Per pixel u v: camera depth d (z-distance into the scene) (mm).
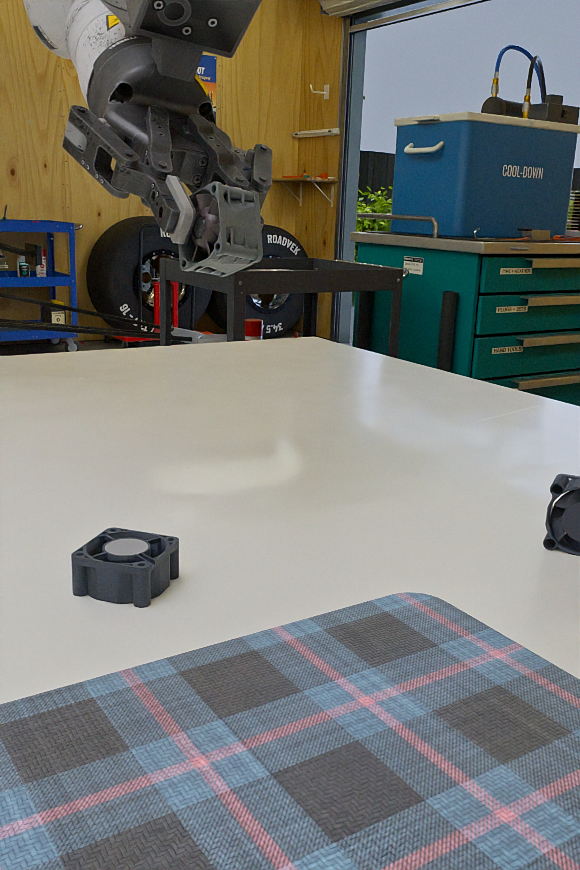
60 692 316
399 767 281
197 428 693
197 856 239
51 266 5787
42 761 277
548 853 245
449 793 269
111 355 999
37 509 501
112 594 388
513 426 740
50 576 414
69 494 529
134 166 463
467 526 501
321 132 6257
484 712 313
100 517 493
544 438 704
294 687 325
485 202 2521
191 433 678
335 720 305
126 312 5730
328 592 408
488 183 2509
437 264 2481
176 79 519
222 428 696
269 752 286
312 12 6289
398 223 2713
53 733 291
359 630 370
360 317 2753
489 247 2304
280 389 851
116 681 324
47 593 396
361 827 253
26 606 383
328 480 575
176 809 257
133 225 5665
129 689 319
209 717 304
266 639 360
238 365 968
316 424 721
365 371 962
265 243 6180
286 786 269
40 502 513
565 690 330
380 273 2340
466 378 944
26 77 5452
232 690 321
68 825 249
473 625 379
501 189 2543
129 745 287
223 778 272
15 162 5544
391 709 313
